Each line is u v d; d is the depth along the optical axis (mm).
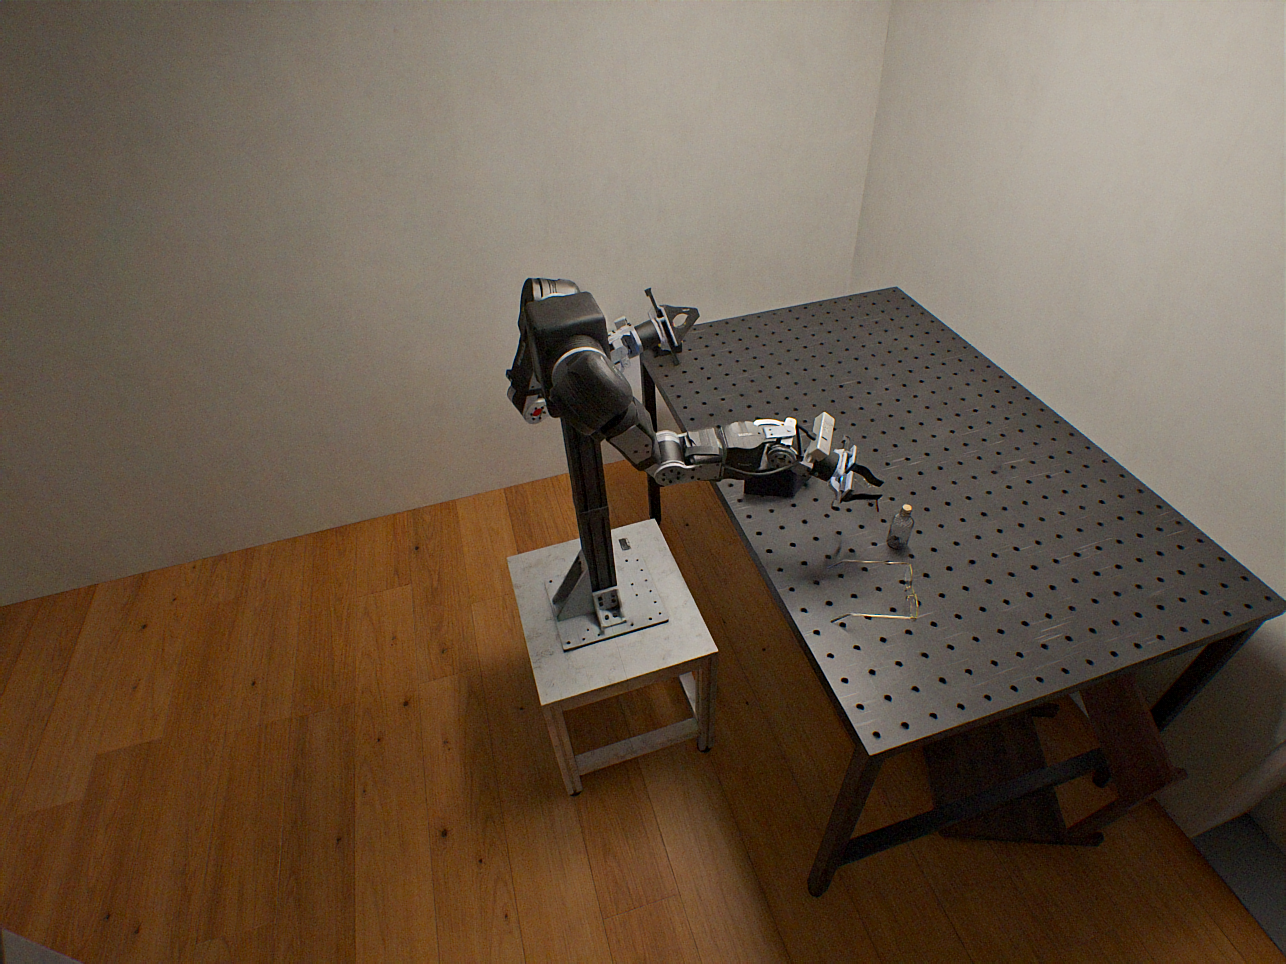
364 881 1627
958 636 1176
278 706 1995
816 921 1516
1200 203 1238
